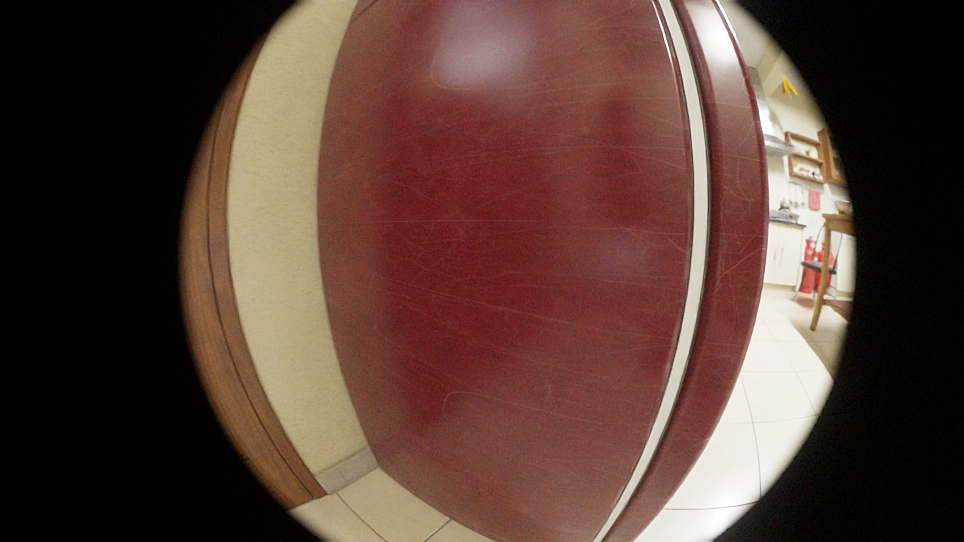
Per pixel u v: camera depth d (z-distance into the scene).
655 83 0.147
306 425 0.408
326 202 0.382
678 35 0.134
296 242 0.421
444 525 0.412
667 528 0.331
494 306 0.240
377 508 0.413
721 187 0.141
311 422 0.422
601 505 0.218
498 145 0.214
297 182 0.404
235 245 0.294
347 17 0.361
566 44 0.170
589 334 0.202
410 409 0.347
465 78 0.219
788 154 1.818
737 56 0.106
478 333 0.254
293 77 0.320
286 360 0.393
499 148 0.214
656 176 0.162
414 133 0.259
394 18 0.260
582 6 0.154
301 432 0.390
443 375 0.291
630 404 0.192
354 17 0.322
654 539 0.310
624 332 0.188
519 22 0.183
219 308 0.255
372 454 0.555
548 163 0.197
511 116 0.205
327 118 0.367
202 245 0.219
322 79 0.385
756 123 0.116
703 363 0.160
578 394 0.213
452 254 0.254
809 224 1.952
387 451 0.450
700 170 0.155
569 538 0.252
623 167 0.172
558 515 0.251
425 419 0.332
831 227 0.849
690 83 0.143
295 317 0.422
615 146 0.172
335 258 0.384
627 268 0.182
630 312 0.184
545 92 0.188
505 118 0.207
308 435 0.405
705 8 0.102
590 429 0.212
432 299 0.277
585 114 0.177
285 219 0.392
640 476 0.204
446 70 0.228
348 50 0.328
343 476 0.452
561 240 0.202
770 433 0.489
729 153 0.133
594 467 0.216
